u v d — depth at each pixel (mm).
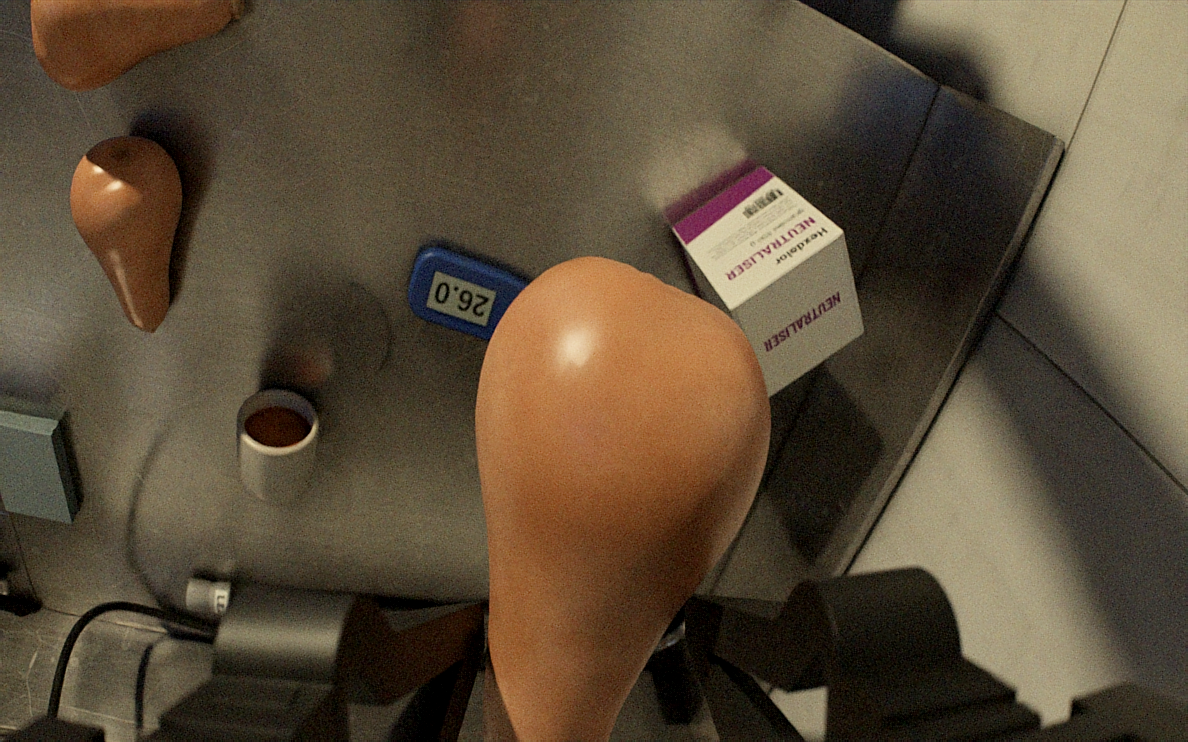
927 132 431
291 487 412
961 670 68
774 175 412
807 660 82
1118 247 292
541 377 107
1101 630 275
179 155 342
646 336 108
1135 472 270
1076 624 291
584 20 358
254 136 348
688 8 365
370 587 547
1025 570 330
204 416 430
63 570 469
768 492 578
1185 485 242
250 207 368
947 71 431
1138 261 279
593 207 417
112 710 449
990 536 359
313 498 486
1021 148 348
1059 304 329
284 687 72
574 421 104
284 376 429
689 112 398
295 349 421
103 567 477
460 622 128
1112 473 284
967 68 411
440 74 356
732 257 375
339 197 378
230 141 346
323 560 520
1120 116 291
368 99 354
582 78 374
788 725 110
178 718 61
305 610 78
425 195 390
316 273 398
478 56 356
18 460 392
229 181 357
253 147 351
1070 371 318
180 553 486
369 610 84
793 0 374
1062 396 322
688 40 375
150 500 454
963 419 393
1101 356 298
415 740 109
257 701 67
